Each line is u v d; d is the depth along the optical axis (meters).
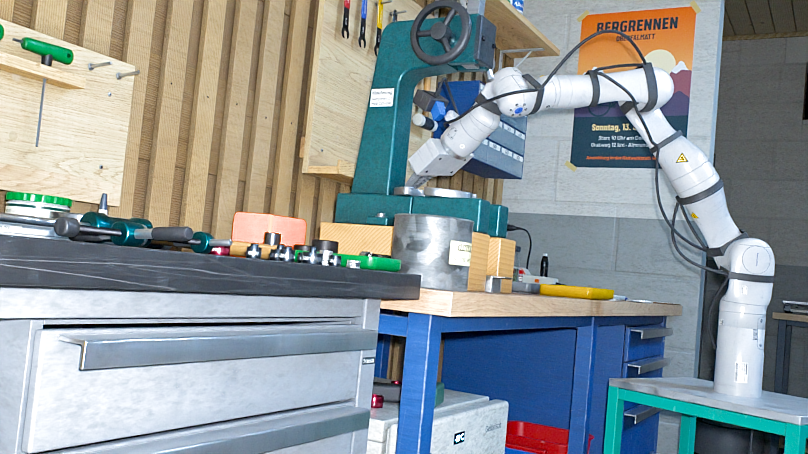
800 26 4.934
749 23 4.966
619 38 2.951
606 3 2.990
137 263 0.668
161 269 0.692
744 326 1.627
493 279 1.365
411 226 1.182
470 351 2.497
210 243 0.881
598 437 2.276
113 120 1.398
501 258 1.418
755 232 5.047
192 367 0.795
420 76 1.512
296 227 1.564
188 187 1.618
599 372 2.292
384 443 1.268
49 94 1.284
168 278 0.700
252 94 1.795
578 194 2.972
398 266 1.110
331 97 1.975
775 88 5.070
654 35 2.888
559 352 2.356
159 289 0.692
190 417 0.797
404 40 1.485
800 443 1.401
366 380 1.090
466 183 2.789
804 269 4.889
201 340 0.756
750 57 5.162
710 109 2.768
